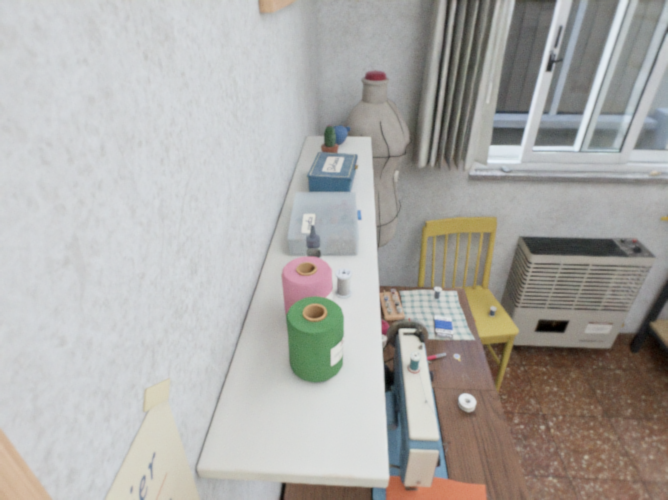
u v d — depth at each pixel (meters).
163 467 0.377
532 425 2.002
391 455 1.091
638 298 2.248
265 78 0.751
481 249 2.133
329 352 0.516
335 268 0.755
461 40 1.558
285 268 0.601
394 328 1.147
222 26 0.508
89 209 0.264
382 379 0.552
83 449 0.264
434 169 1.912
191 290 0.434
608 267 1.942
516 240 2.093
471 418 1.185
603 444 1.921
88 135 0.261
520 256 2.057
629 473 1.811
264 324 0.637
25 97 0.211
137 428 0.331
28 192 0.214
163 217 0.366
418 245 2.141
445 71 1.523
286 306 0.611
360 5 1.572
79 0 0.249
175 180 0.388
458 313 1.543
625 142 1.836
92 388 0.272
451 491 1.014
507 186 1.937
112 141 0.286
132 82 0.310
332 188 0.983
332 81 1.726
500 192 1.956
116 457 0.302
